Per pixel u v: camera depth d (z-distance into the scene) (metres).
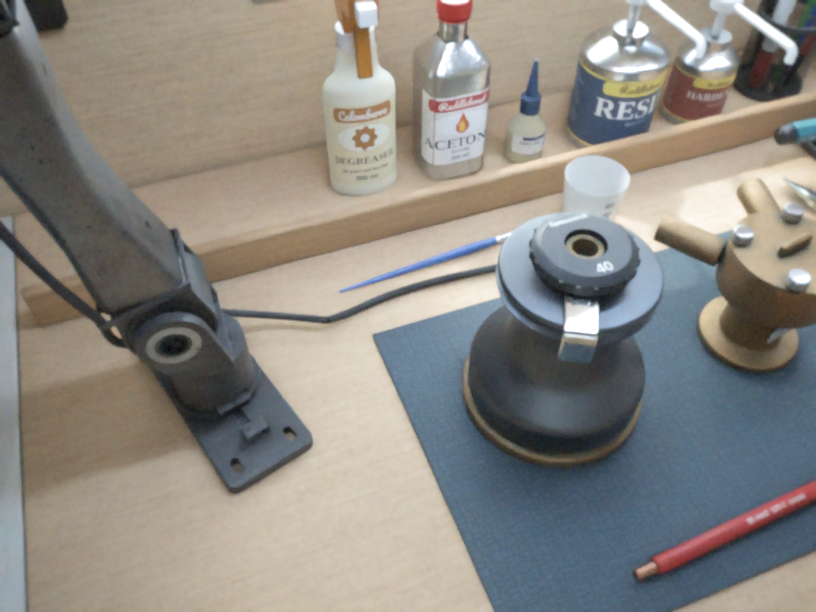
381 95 0.706
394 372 0.633
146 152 0.780
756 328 0.614
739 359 0.629
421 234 0.750
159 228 0.498
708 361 0.640
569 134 0.847
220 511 0.553
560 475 0.568
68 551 0.533
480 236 0.748
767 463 0.575
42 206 0.411
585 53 0.772
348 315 0.671
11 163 0.387
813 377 0.628
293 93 0.792
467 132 0.766
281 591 0.513
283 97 0.791
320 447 0.588
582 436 0.546
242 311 0.645
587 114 0.803
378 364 0.642
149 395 0.621
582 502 0.553
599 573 0.518
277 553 0.531
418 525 0.545
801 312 0.563
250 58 0.746
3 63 0.350
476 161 0.802
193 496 0.561
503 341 0.570
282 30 0.737
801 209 0.593
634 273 0.483
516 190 0.763
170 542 0.537
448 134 0.759
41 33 0.658
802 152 0.837
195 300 0.506
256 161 0.829
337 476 0.571
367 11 0.592
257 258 0.702
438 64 0.709
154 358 0.512
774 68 0.868
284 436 0.583
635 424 0.587
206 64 0.734
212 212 0.773
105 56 0.693
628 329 0.487
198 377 0.543
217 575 0.521
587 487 0.562
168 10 0.683
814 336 0.658
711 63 0.806
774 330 0.612
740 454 0.580
